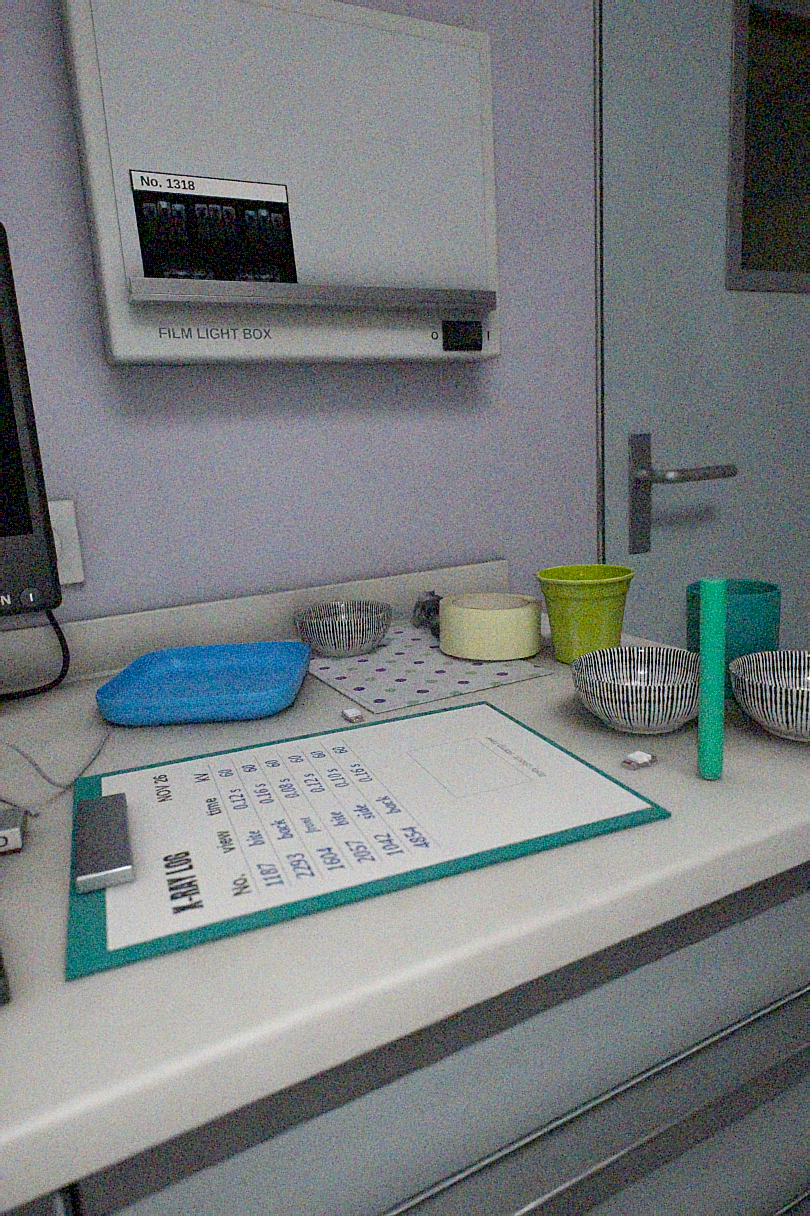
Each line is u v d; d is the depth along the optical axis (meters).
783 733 0.549
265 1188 0.363
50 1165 0.274
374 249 0.842
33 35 0.724
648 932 0.409
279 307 0.805
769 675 0.610
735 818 0.446
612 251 1.062
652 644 0.813
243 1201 0.359
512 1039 0.420
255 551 0.892
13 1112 0.274
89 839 0.439
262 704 0.649
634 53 1.030
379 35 0.811
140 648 0.836
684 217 1.109
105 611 0.827
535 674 0.728
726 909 0.436
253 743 0.604
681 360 1.147
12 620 0.788
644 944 0.409
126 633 0.827
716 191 1.129
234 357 0.795
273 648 0.815
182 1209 0.345
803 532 1.328
